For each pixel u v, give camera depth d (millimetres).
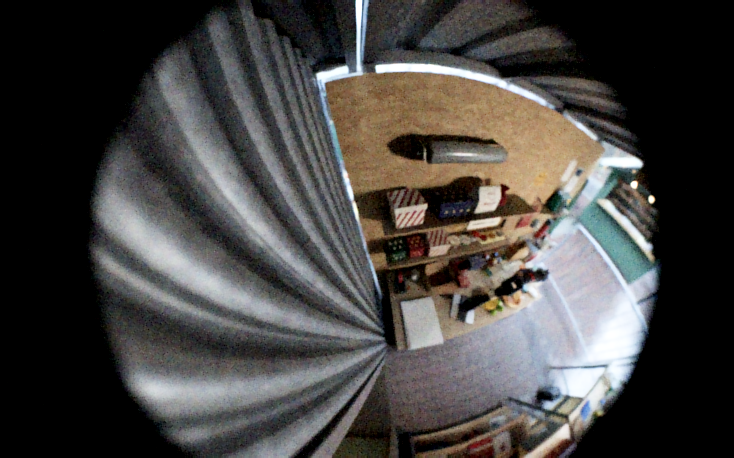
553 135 296
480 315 790
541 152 388
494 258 1007
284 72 121
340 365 211
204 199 62
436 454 373
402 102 326
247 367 61
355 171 512
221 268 66
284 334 125
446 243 705
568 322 854
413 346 753
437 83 268
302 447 57
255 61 65
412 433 718
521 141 375
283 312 122
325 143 359
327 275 297
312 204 263
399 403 982
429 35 135
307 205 251
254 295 91
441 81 261
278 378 80
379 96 310
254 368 66
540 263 1503
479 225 540
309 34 104
